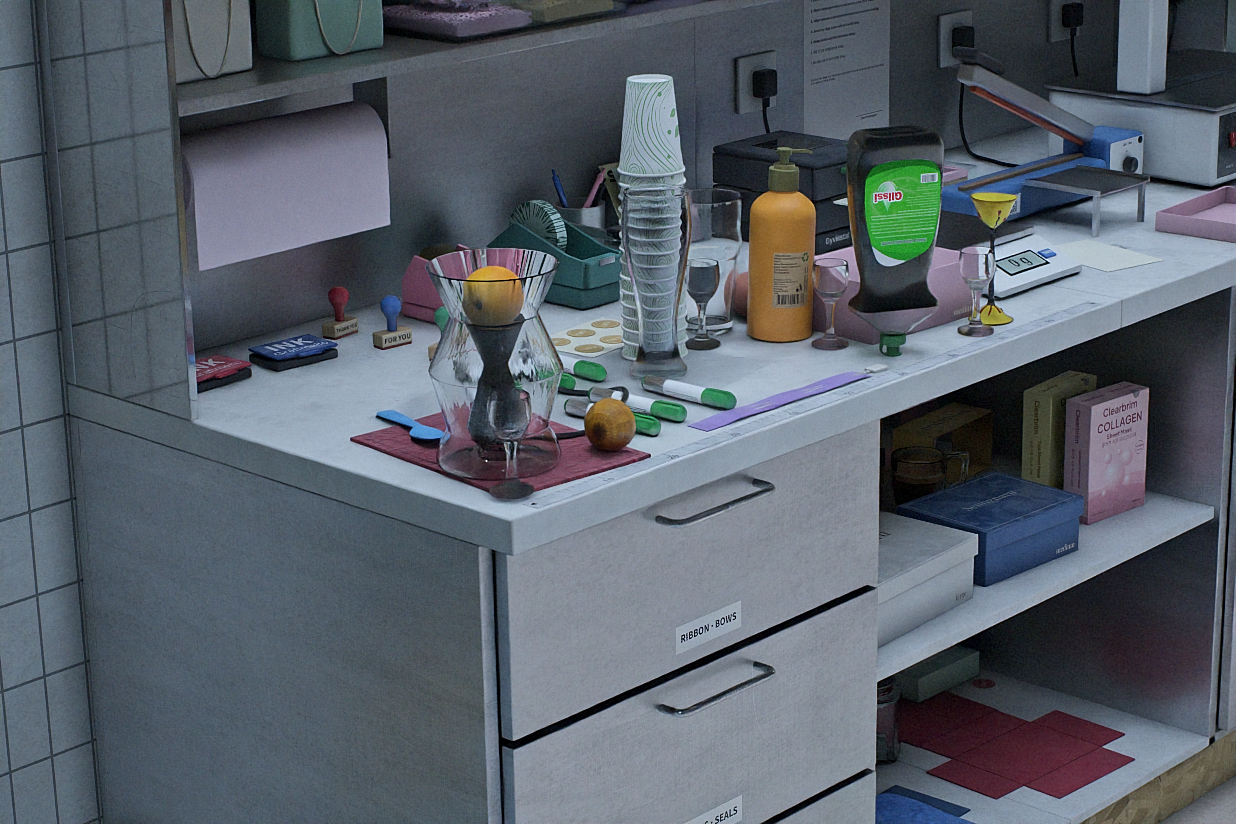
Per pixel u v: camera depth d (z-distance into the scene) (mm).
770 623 3075
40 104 3067
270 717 3038
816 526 3104
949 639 3405
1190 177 4025
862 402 3069
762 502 3021
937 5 4246
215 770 3139
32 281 3106
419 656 2828
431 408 3039
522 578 2752
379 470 2832
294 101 3315
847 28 4089
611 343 3277
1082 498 3661
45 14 3023
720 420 2968
